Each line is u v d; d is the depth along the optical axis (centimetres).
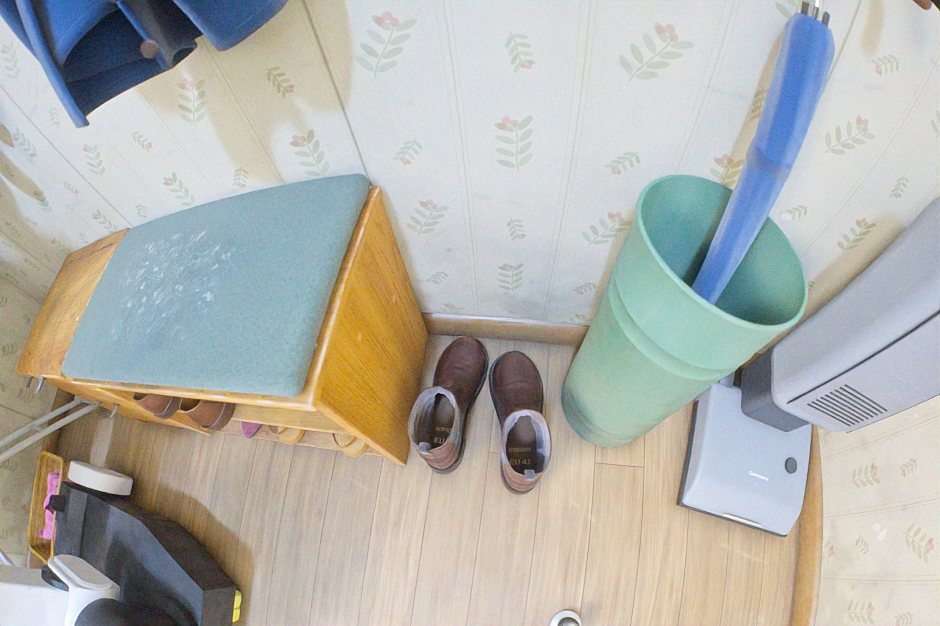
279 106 30.8
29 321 73.1
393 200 46.2
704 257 39.3
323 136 35.7
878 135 13.0
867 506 39.0
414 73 27.3
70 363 38.2
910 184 14.2
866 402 31.2
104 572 56.8
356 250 38.8
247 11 14.7
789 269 27.0
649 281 29.8
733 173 29.5
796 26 8.4
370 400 50.4
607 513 66.0
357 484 73.6
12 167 24.1
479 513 69.2
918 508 25.9
